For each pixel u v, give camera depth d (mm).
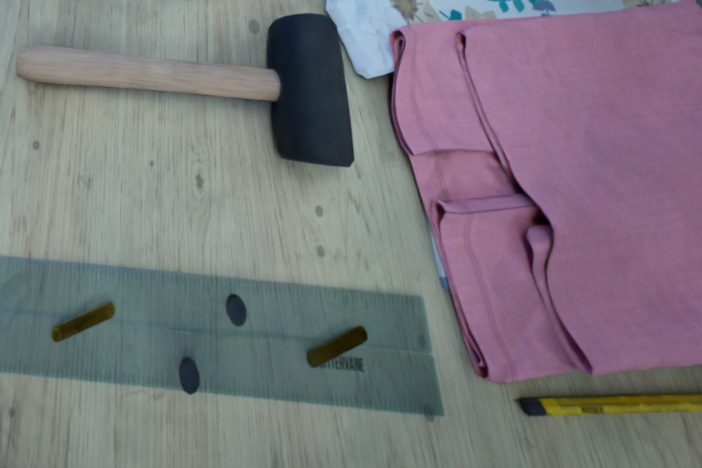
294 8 321
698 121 279
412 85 288
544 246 248
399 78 283
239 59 306
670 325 236
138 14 318
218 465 226
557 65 296
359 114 293
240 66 275
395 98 283
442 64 299
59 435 230
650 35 299
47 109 292
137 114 292
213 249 262
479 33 298
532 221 262
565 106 285
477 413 235
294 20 264
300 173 279
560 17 302
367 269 259
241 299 239
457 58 301
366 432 231
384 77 303
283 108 257
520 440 231
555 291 247
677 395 236
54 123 289
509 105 285
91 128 288
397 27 299
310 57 250
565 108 285
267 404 235
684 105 286
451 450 229
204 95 297
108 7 320
